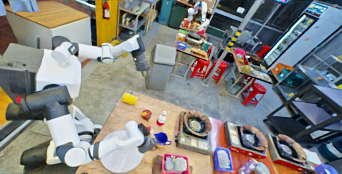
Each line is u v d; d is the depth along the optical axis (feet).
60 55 2.281
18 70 2.120
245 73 8.797
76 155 2.039
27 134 5.508
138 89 8.752
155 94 8.856
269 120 10.189
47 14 6.919
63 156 2.029
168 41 14.654
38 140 5.460
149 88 8.904
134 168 3.196
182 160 3.272
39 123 5.879
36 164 4.267
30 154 4.149
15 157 4.967
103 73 8.877
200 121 4.636
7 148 5.084
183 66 12.056
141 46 3.052
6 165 4.783
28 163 4.134
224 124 5.124
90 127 4.152
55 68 2.437
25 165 4.168
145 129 2.442
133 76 9.451
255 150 4.478
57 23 6.635
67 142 2.079
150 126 4.061
